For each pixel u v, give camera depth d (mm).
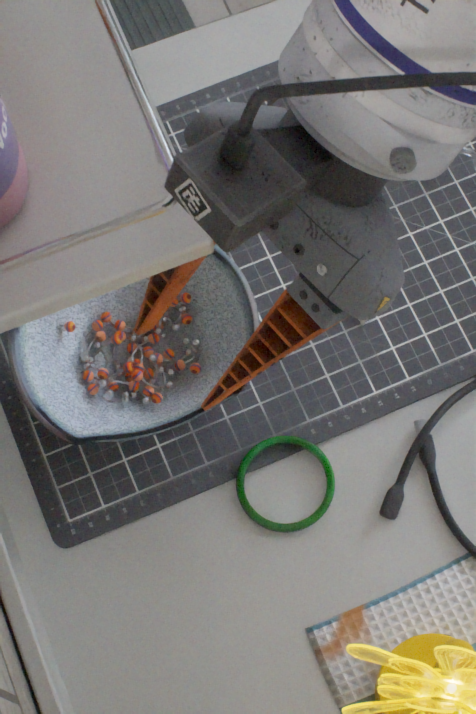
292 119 581
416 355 887
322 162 560
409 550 840
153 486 863
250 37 997
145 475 866
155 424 845
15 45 635
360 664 812
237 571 842
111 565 847
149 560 847
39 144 613
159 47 998
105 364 874
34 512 864
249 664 818
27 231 595
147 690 815
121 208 597
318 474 863
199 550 848
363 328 897
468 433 868
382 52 511
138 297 893
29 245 592
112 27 596
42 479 868
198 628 829
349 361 888
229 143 519
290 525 843
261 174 529
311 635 821
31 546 855
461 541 833
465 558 834
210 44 997
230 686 814
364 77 483
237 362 673
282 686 812
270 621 828
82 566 848
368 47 514
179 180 528
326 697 808
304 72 544
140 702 813
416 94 519
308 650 820
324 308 617
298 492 859
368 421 873
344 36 521
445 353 887
